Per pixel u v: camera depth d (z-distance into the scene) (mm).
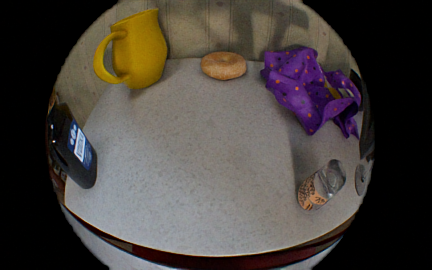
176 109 239
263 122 225
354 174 167
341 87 207
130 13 234
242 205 159
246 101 250
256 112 236
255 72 303
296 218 145
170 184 173
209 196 166
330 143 204
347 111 203
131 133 214
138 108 243
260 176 178
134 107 244
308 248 578
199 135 212
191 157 193
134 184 171
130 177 175
